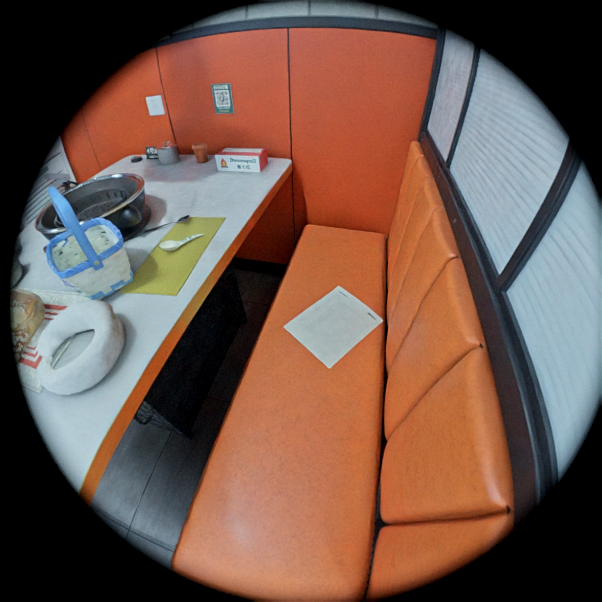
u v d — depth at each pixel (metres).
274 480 0.574
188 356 0.940
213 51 0.903
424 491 0.322
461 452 0.267
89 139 1.255
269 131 1.113
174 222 0.762
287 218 1.420
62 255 0.548
